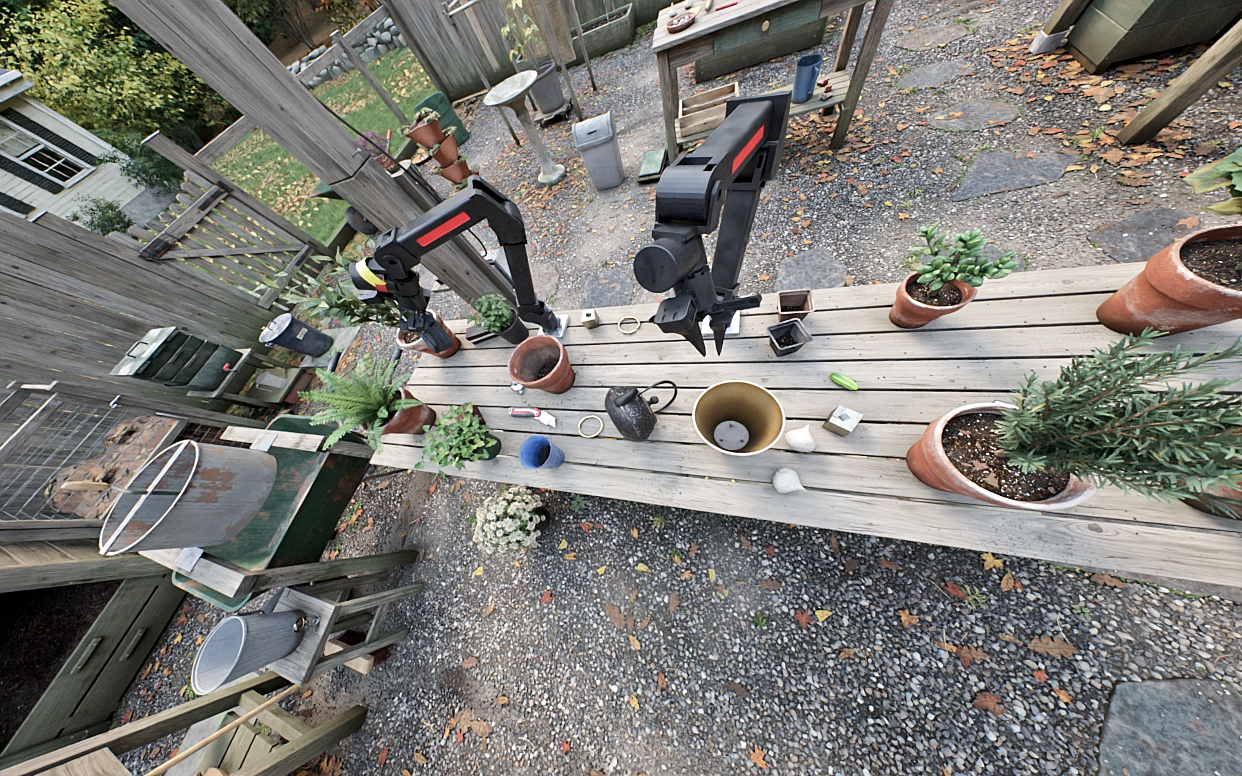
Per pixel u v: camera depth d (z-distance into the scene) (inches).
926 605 38.57
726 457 24.62
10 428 79.04
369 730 51.46
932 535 18.94
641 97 126.83
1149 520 16.61
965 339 23.21
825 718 36.98
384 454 36.38
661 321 14.90
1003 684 34.24
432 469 33.17
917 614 38.58
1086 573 35.78
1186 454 9.13
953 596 38.34
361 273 24.04
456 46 182.13
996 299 24.02
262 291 123.38
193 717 48.28
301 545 49.34
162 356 81.78
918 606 38.80
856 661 38.39
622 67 146.88
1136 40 60.53
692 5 69.25
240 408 111.74
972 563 39.09
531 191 119.05
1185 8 56.39
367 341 106.25
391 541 66.78
